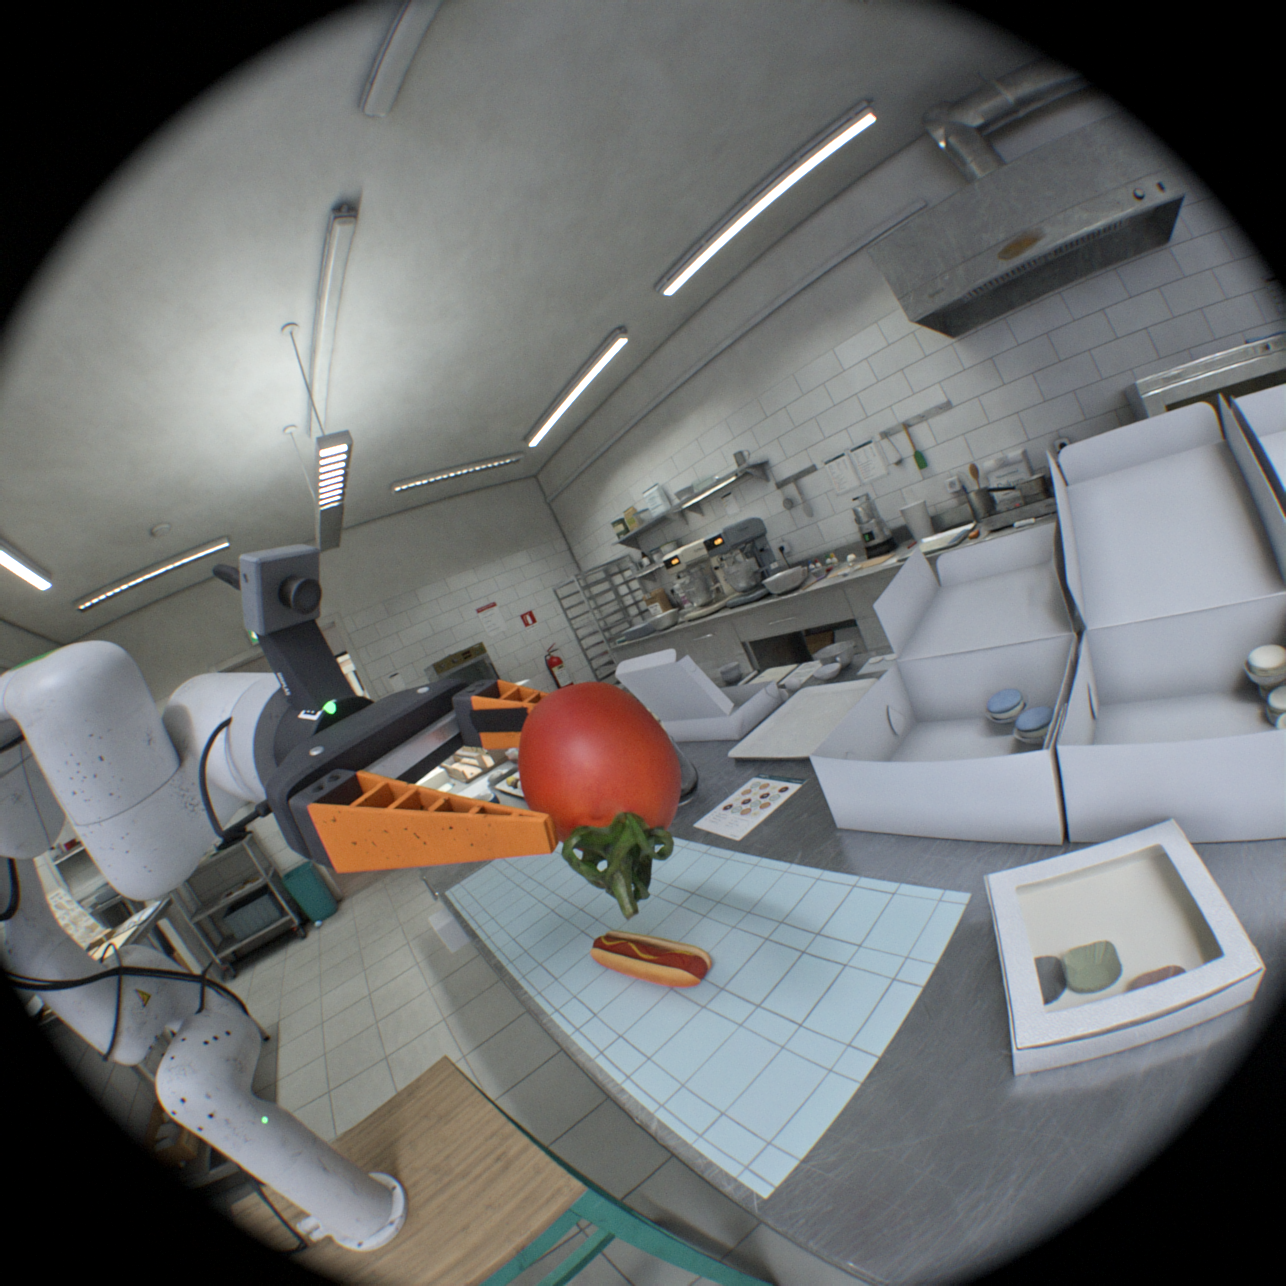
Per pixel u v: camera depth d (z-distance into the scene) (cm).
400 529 413.5
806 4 68.9
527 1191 32.6
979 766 37.8
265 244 102.3
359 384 210.1
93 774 14.4
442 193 121.6
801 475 293.6
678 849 66.3
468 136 101.4
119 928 135.0
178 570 268.9
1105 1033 16.5
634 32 77.1
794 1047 29.6
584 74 90.6
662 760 15.9
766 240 225.1
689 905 52.9
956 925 33.5
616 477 416.3
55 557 156.7
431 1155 38.8
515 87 88.1
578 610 507.1
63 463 116.3
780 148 149.0
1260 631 30.7
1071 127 97.3
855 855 48.9
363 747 18.2
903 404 230.3
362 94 68.6
